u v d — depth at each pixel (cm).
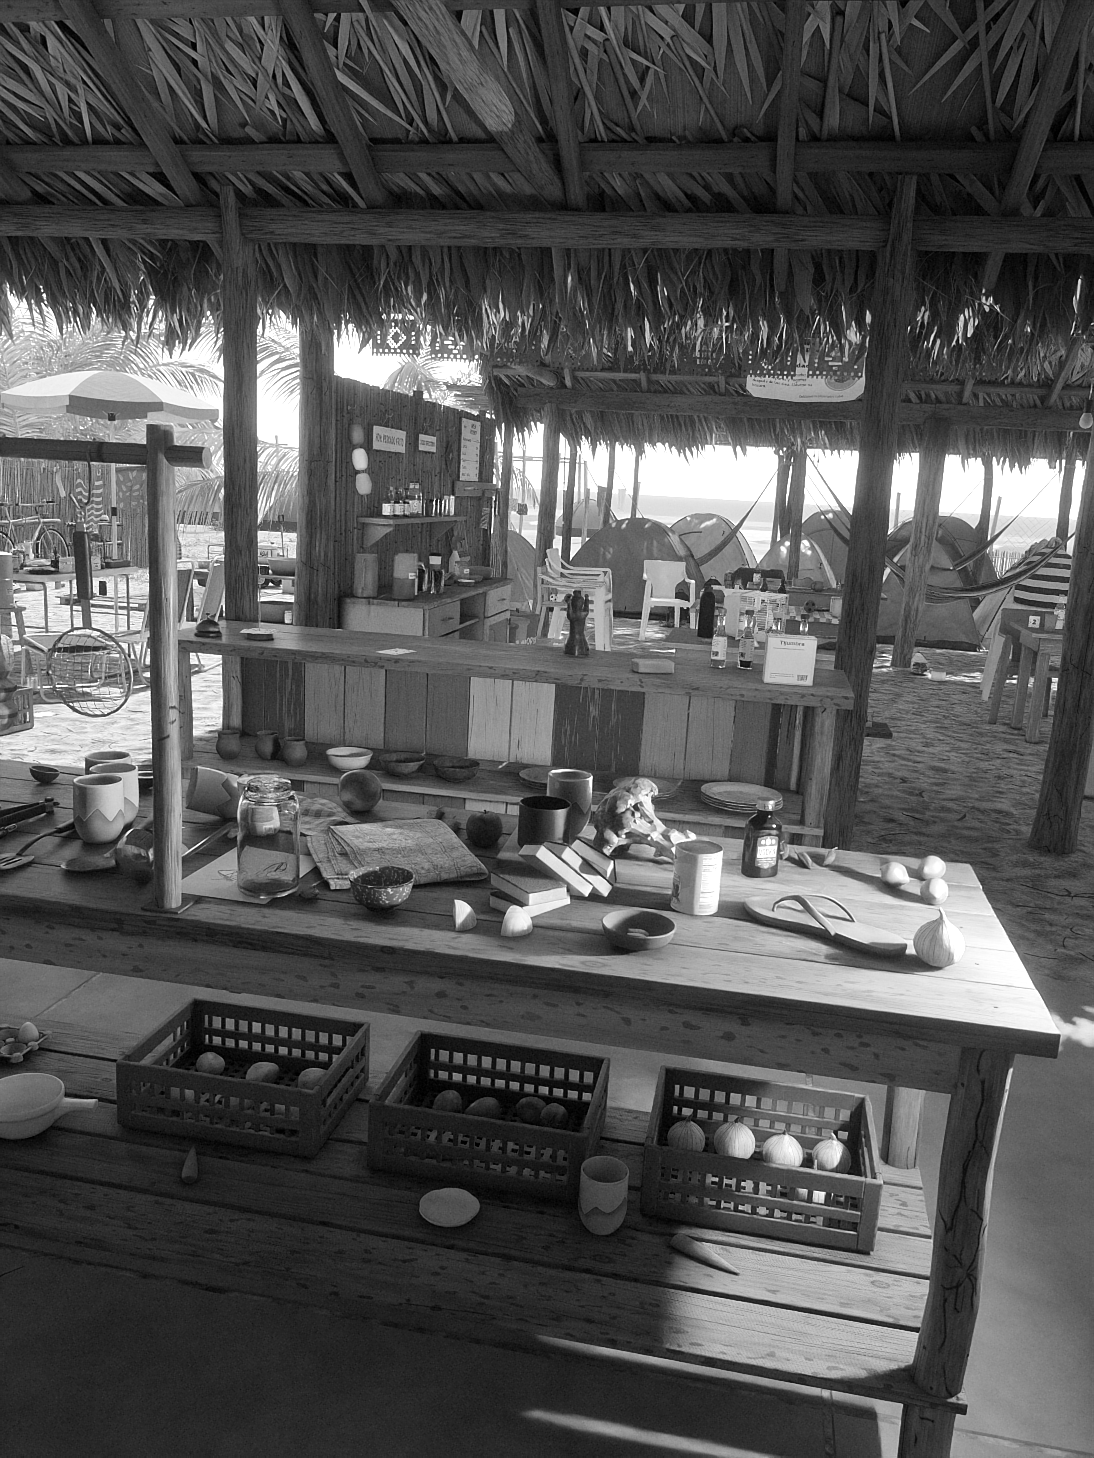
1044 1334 215.8
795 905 184.3
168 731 165.1
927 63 328.5
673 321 431.0
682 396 1087.3
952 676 1074.0
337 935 165.3
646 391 1096.3
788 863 209.8
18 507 1441.5
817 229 362.1
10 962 351.0
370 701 401.2
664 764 385.1
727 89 345.8
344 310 463.3
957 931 164.7
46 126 402.0
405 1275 182.7
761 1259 191.2
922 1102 217.9
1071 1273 233.7
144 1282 216.5
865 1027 151.4
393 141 385.5
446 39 245.9
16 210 413.9
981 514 2009.0
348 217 390.4
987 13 308.7
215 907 173.3
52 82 379.1
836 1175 191.8
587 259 404.0
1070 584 502.5
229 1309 210.7
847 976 160.9
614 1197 192.2
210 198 417.4
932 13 313.2
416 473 702.0
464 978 161.4
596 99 356.1
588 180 386.5
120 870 180.2
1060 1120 293.0
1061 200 369.2
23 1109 221.3
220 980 176.2
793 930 177.2
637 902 185.6
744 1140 214.2
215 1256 184.6
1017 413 1034.1
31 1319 205.4
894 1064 157.8
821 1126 221.0
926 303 404.4
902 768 682.2
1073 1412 197.3
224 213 392.7
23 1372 193.3
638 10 319.8
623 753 387.1
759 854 199.1
